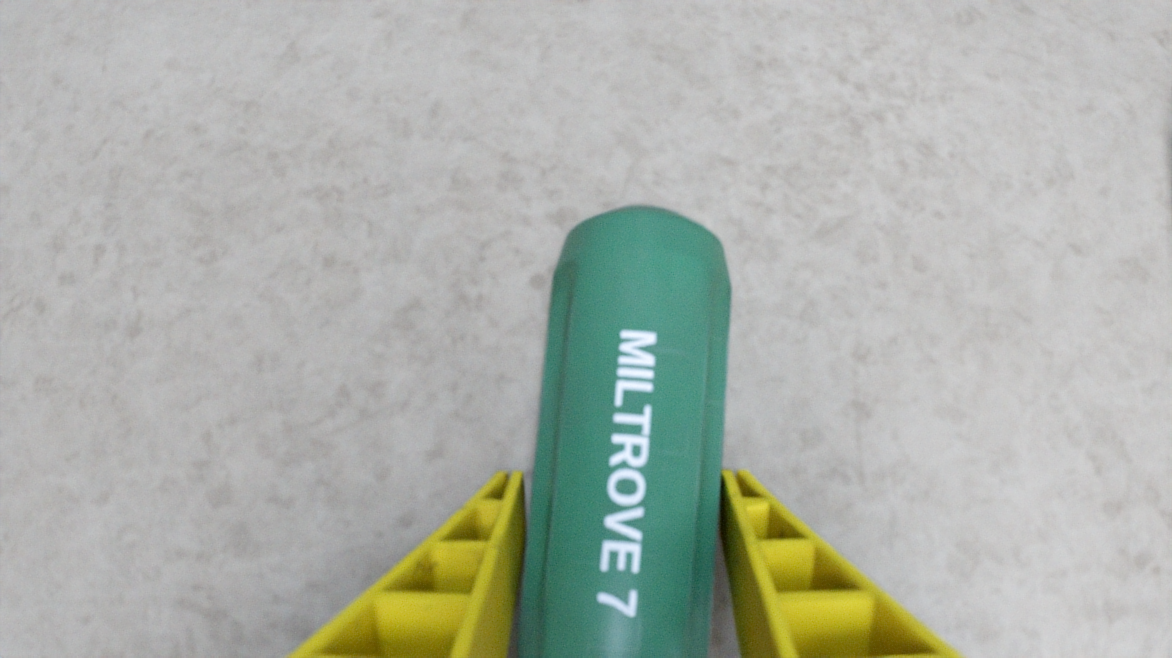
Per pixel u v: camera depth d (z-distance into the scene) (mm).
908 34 183
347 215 169
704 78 179
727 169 171
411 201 170
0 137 181
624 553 115
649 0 188
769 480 147
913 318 158
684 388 125
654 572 116
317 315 162
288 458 151
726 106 176
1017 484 145
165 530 147
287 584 143
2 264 169
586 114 177
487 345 158
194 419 155
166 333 161
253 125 179
